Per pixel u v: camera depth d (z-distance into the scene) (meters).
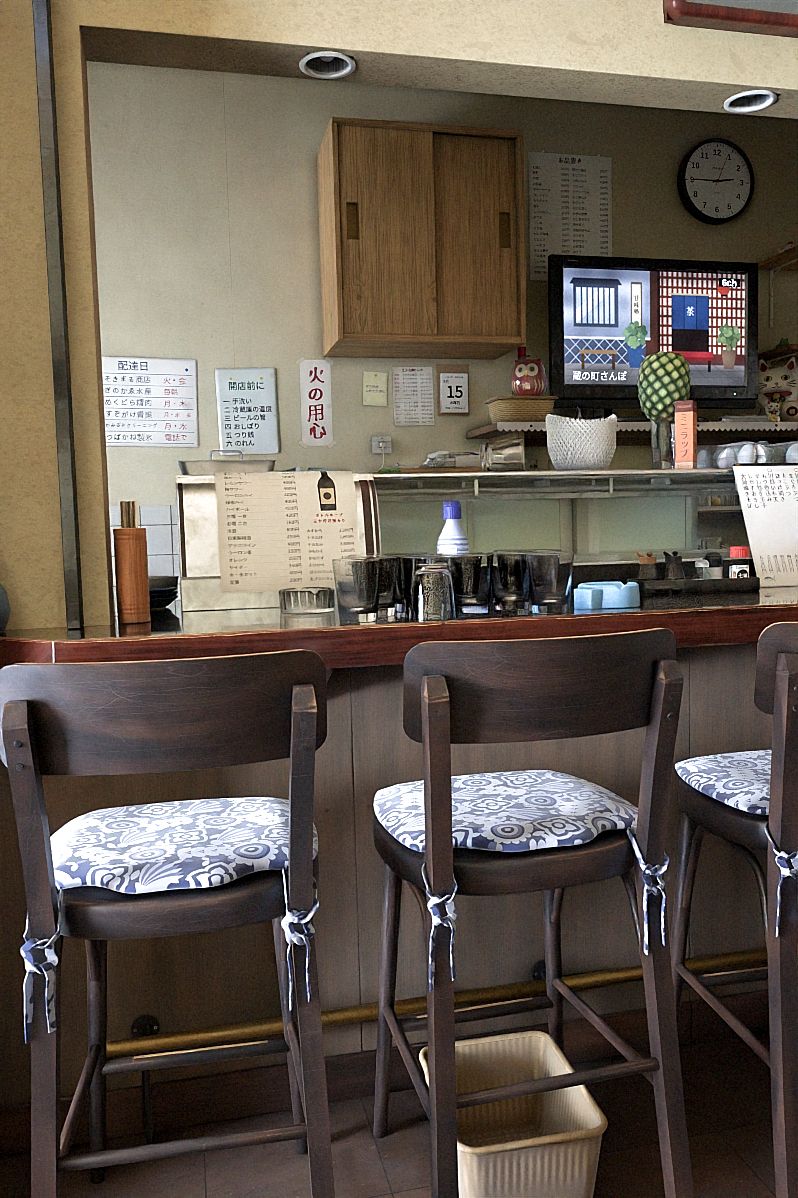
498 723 1.344
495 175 3.233
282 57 1.791
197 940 1.811
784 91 1.990
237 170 3.327
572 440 2.309
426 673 1.334
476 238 3.234
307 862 1.301
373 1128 1.807
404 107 3.444
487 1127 1.773
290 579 2.018
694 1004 2.064
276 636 1.588
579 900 1.990
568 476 2.236
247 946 1.835
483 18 1.821
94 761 1.225
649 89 1.965
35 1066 1.251
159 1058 1.664
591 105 3.605
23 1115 1.753
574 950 1.996
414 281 3.175
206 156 3.299
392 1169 1.691
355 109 3.404
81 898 1.298
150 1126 1.750
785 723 1.449
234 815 1.546
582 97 1.994
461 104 3.491
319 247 3.411
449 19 1.806
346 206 3.105
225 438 3.383
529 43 1.845
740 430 3.524
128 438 3.307
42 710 1.217
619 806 1.537
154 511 3.347
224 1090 1.837
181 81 3.263
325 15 1.753
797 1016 1.496
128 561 1.746
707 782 1.690
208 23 1.708
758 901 2.091
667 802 1.439
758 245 3.808
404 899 1.901
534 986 1.903
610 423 2.319
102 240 3.242
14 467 1.688
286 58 1.796
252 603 2.008
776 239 3.824
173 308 3.311
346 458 3.490
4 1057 1.745
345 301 3.127
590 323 3.384
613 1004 2.027
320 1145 1.312
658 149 3.680
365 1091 1.904
